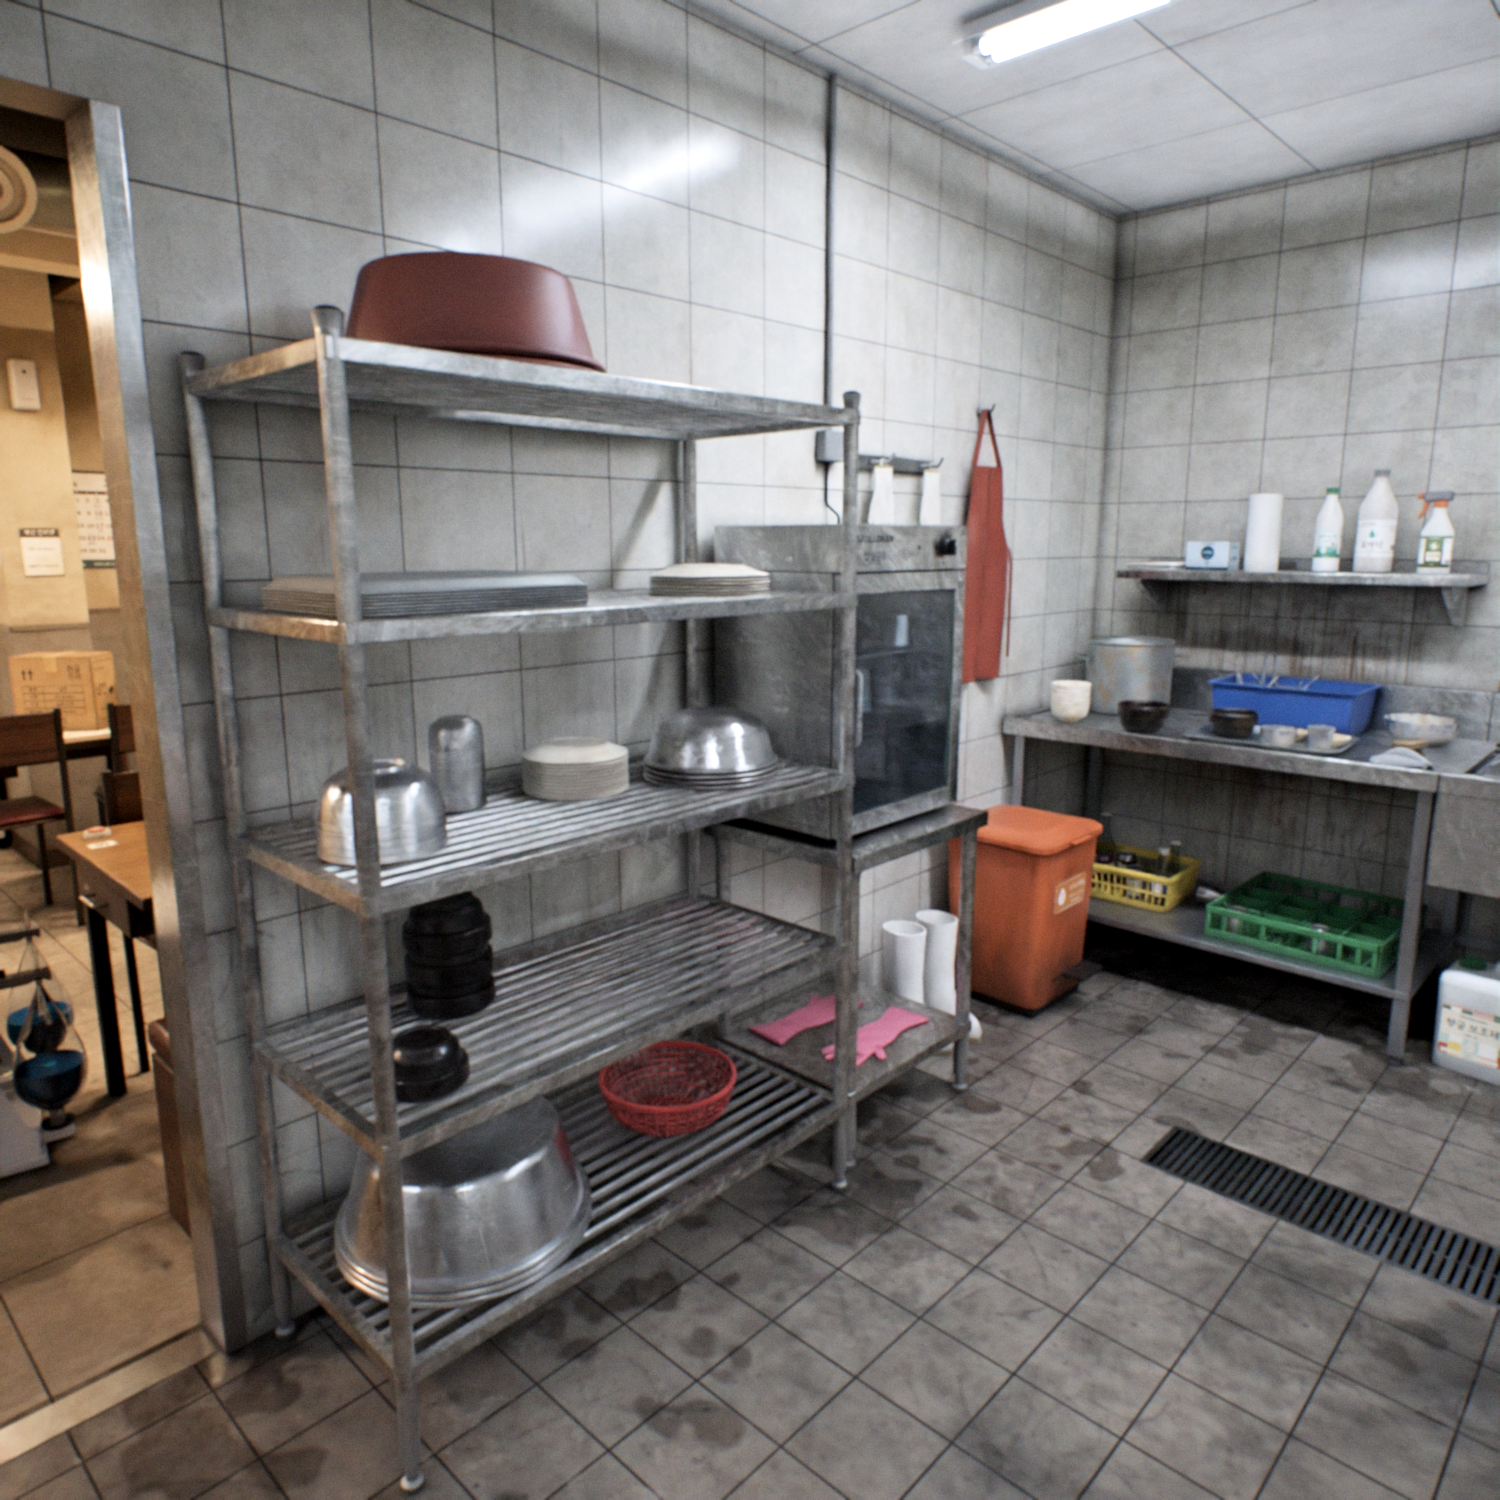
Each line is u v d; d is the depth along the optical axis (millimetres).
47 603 4655
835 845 2397
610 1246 1885
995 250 3271
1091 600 4051
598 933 2395
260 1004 1841
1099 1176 2457
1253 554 3453
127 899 2315
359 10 1790
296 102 1736
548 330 1609
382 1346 1653
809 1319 2008
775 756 2208
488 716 2155
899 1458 1704
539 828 1823
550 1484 1658
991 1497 1634
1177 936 3343
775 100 2515
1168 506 3835
